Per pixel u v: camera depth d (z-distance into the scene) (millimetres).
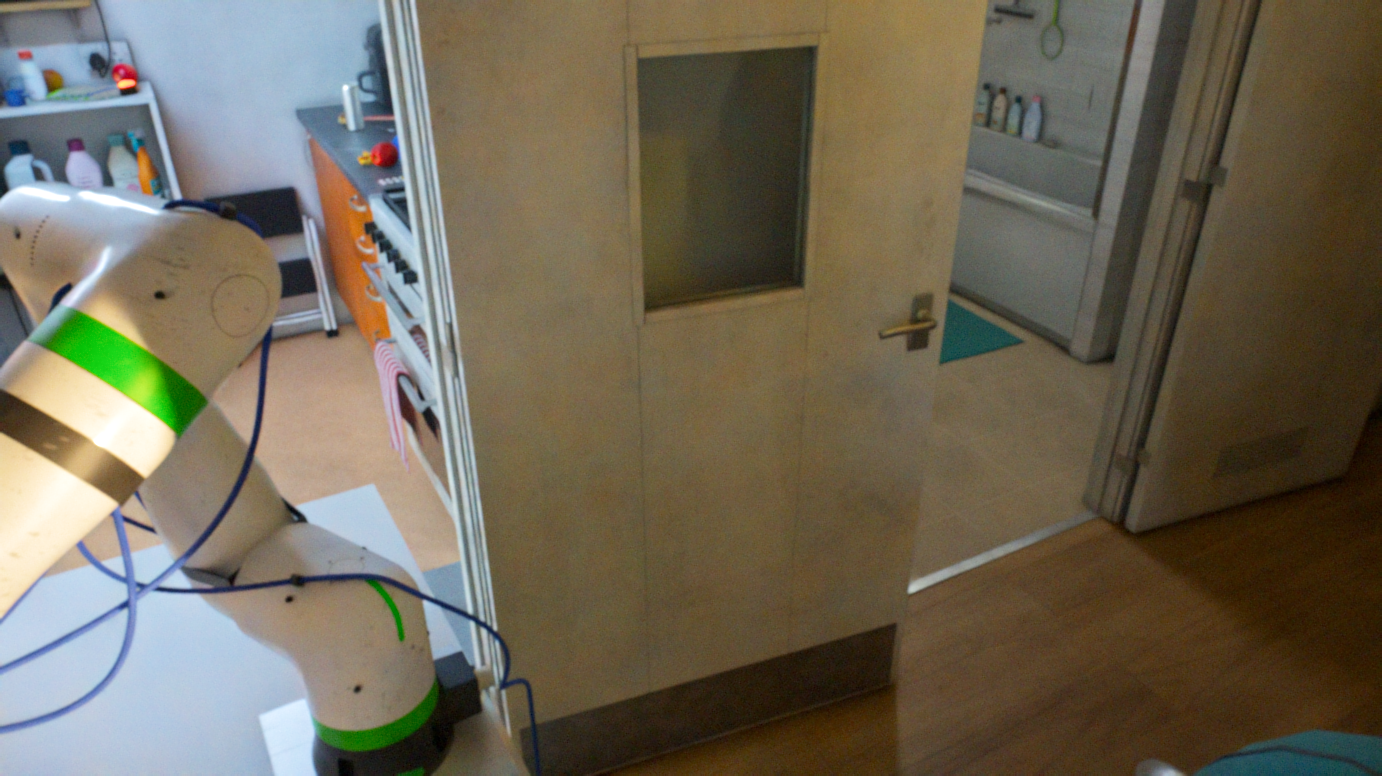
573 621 1931
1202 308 2566
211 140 3658
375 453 3314
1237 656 2482
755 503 1961
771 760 2202
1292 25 2239
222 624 1314
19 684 1221
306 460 3277
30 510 668
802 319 1797
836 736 2261
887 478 2061
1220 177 2409
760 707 2250
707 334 1738
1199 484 2915
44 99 3226
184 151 3630
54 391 675
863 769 2180
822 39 1558
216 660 1256
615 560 1899
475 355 1596
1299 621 2593
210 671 1240
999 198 4084
